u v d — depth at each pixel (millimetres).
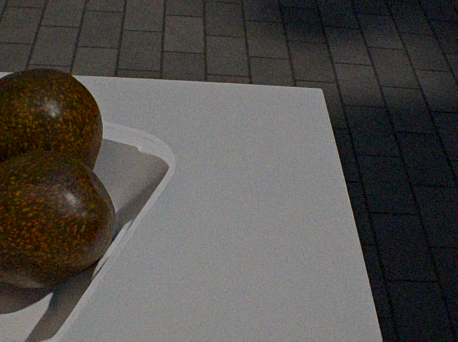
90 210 436
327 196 592
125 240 481
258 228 560
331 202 587
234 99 672
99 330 479
